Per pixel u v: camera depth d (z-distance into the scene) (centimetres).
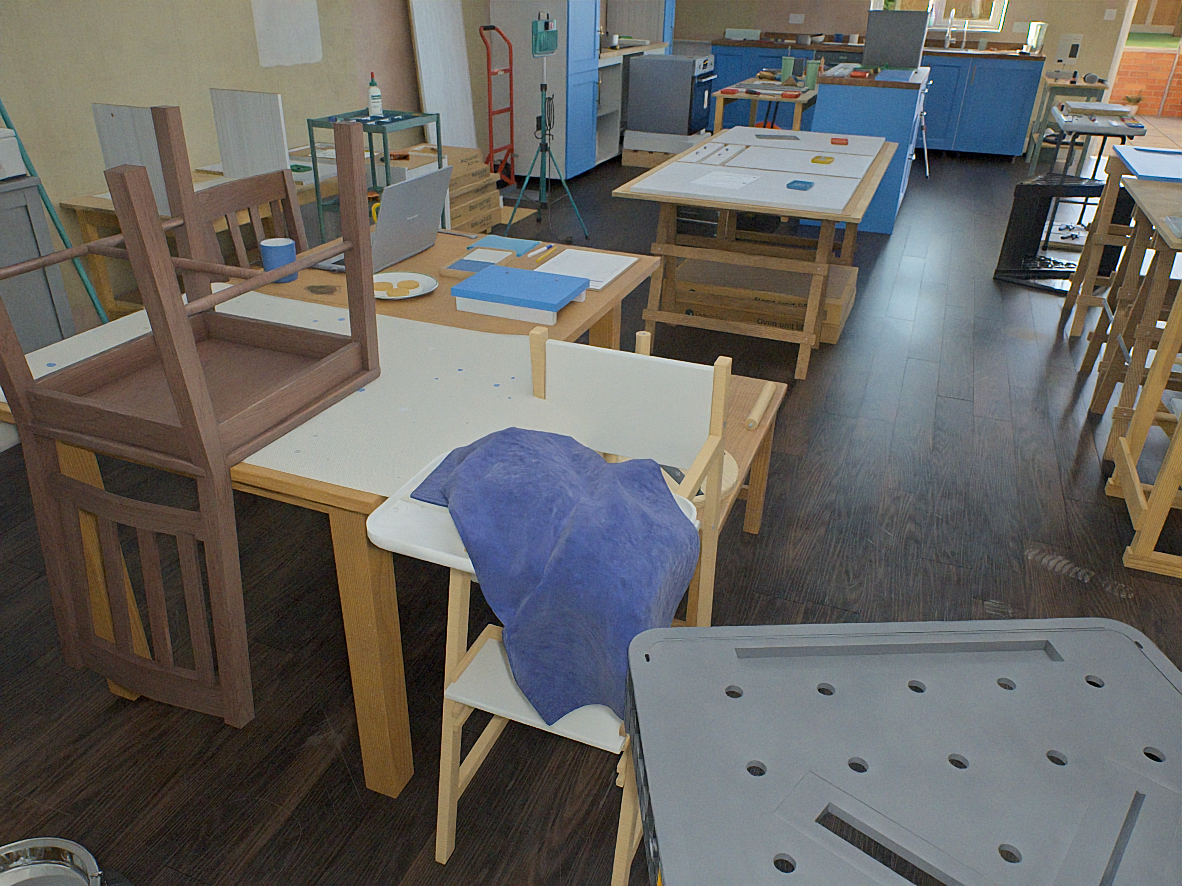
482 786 173.9
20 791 170.4
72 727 185.1
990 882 72.1
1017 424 324.2
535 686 115.5
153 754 179.1
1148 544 240.4
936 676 93.5
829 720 87.5
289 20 443.9
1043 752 84.5
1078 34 796.0
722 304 392.1
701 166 376.9
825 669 94.0
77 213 348.6
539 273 208.0
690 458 153.2
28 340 300.2
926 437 313.2
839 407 333.8
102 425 135.8
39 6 323.6
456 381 164.2
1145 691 92.2
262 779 174.2
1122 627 101.2
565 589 107.5
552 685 116.4
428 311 198.3
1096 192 466.1
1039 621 101.8
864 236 562.4
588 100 670.7
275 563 237.8
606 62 693.0
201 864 157.4
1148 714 89.2
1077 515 268.9
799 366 355.8
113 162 328.1
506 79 643.5
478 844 162.3
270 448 139.5
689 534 114.4
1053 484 285.4
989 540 255.6
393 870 157.2
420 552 114.7
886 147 443.5
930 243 550.8
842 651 98.0
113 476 276.4
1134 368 292.6
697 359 373.0
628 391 152.0
